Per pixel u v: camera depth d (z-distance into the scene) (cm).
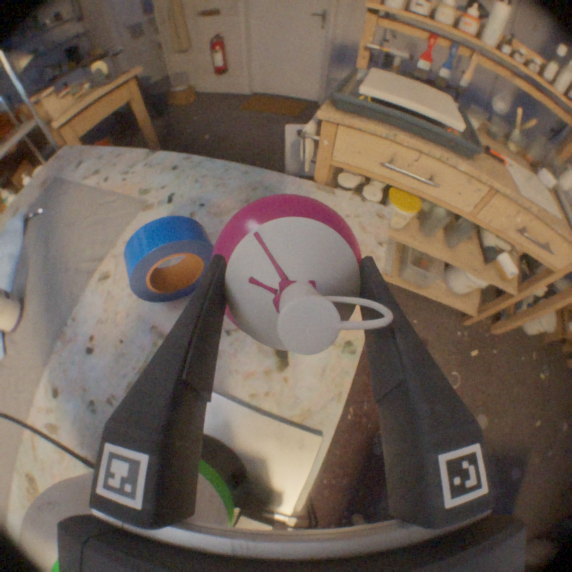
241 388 30.5
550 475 69.8
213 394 29.1
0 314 25.5
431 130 45.2
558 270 54.8
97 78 64.4
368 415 97.1
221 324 8.9
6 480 16.0
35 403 25.1
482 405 96.9
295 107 211.2
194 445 5.6
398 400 5.7
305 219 8.6
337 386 31.1
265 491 23.8
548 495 63.0
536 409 92.3
